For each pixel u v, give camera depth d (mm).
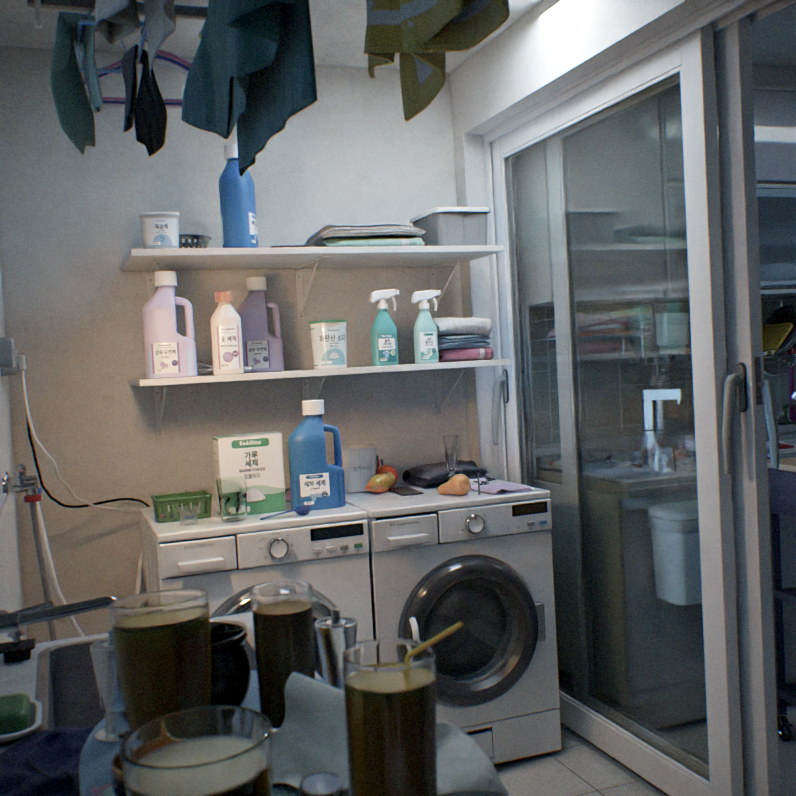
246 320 3075
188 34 2941
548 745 2955
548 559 2940
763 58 3520
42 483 2779
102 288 3072
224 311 2815
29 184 2989
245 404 3243
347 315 3364
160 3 1208
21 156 2979
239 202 2821
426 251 3014
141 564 3050
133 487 3118
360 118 3367
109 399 3086
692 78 2348
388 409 3425
